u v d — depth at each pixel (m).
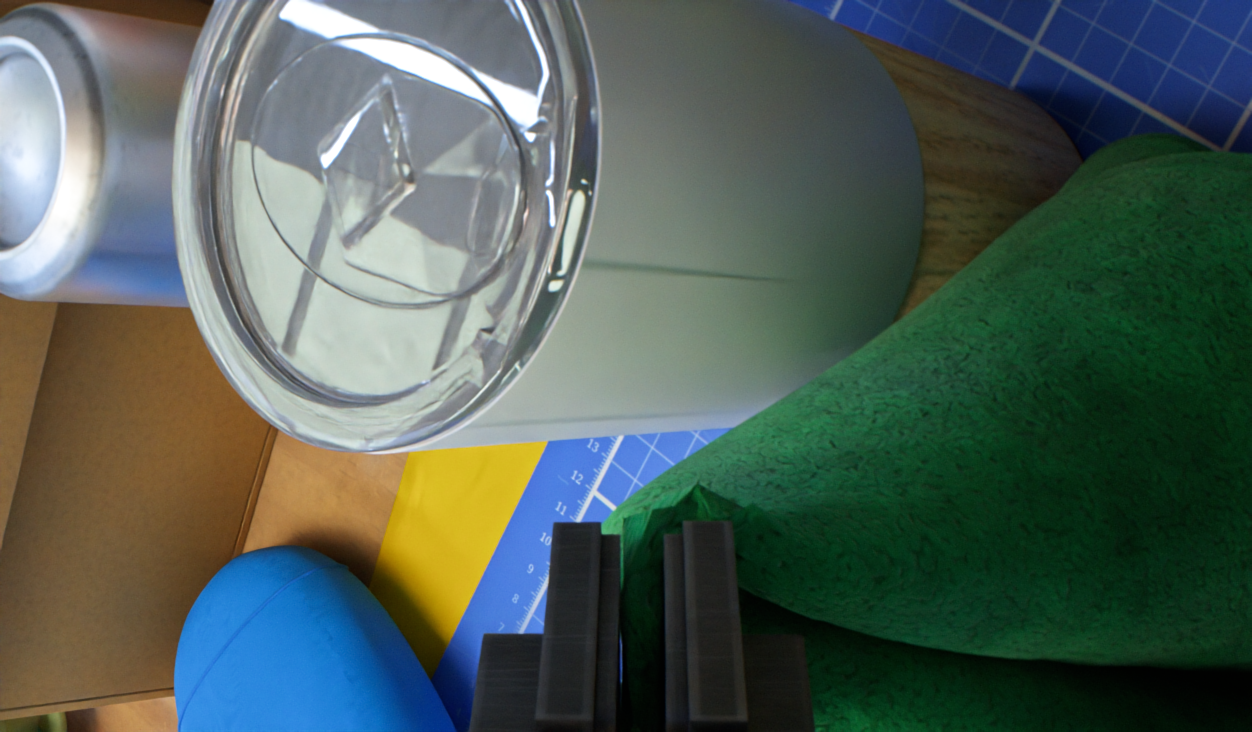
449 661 0.532
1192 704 0.245
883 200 0.305
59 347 0.507
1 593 0.541
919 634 0.209
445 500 0.529
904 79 0.322
